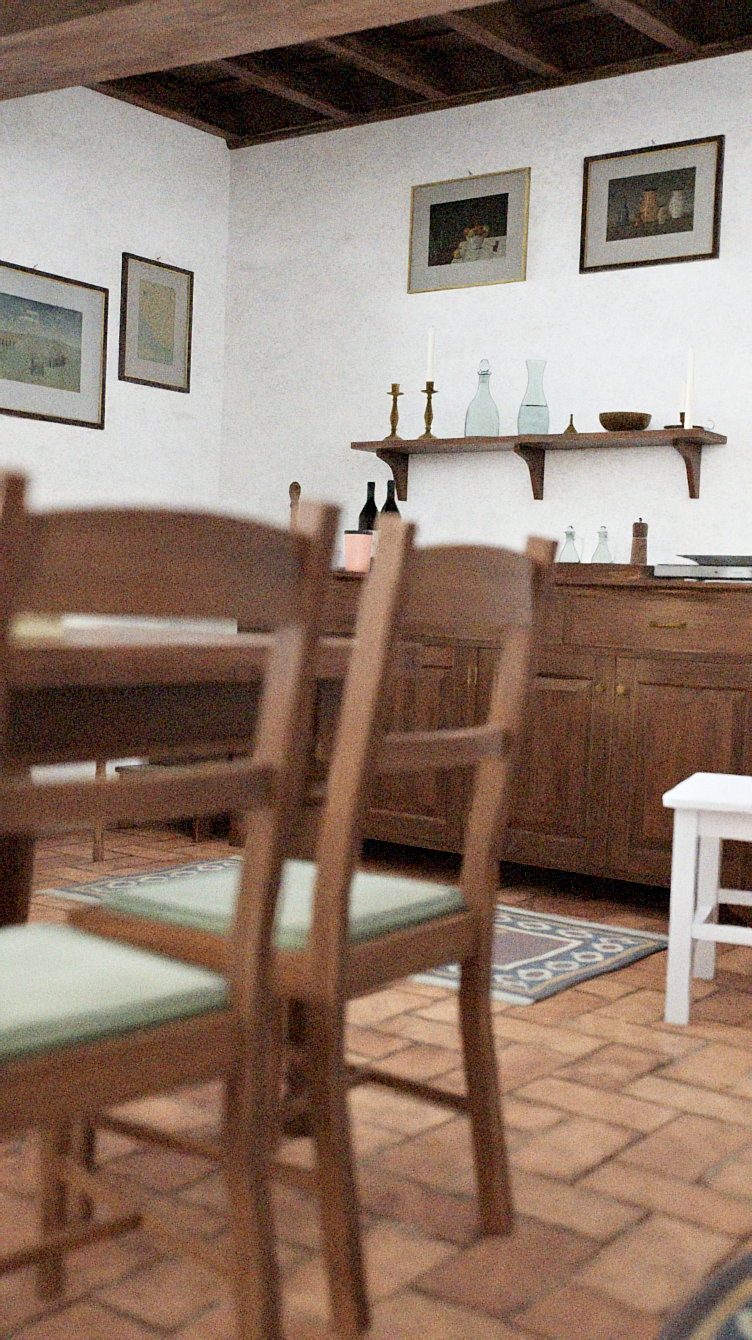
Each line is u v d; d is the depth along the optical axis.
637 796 3.927
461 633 4.251
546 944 3.563
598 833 3.992
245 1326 1.411
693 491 4.288
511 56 4.371
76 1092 1.271
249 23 3.269
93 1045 1.294
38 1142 1.693
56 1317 1.663
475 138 4.763
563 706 4.053
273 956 1.422
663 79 4.364
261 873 1.391
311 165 5.174
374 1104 2.406
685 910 2.932
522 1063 2.652
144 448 5.140
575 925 3.791
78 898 3.893
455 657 4.264
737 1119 2.405
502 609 1.764
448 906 1.897
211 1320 1.670
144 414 5.130
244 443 5.380
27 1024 1.283
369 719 1.610
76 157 4.812
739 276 4.230
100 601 1.166
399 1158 2.177
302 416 5.214
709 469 4.293
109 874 4.245
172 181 5.172
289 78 4.749
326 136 5.132
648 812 3.903
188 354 5.263
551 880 4.430
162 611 1.204
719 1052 2.767
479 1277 1.804
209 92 5.178
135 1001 1.373
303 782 2.225
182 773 1.274
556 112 4.582
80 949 1.551
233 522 1.256
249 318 5.358
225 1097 1.430
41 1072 1.243
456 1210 1.999
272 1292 1.413
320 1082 1.654
